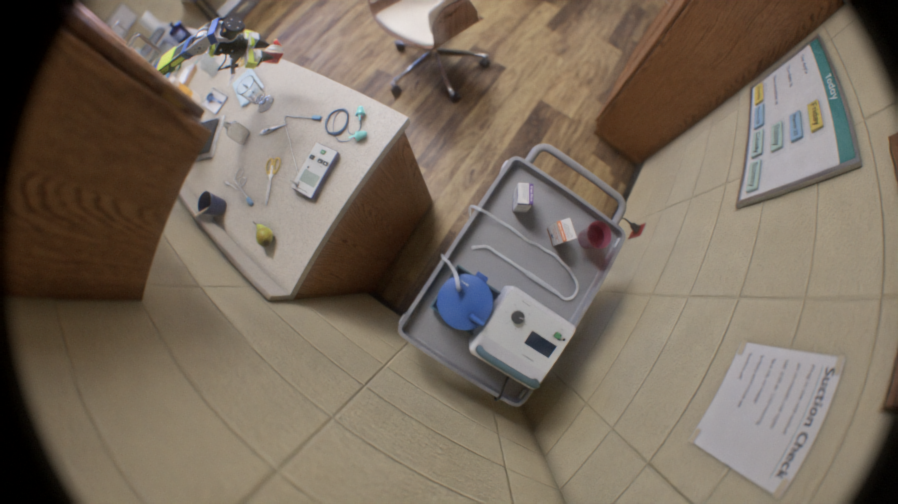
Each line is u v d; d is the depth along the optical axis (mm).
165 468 140
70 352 98
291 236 832
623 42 1870
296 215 837
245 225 838
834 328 184
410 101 1826
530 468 714
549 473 731
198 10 1543
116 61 107
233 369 392
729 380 391
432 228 1753
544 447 892
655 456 454
